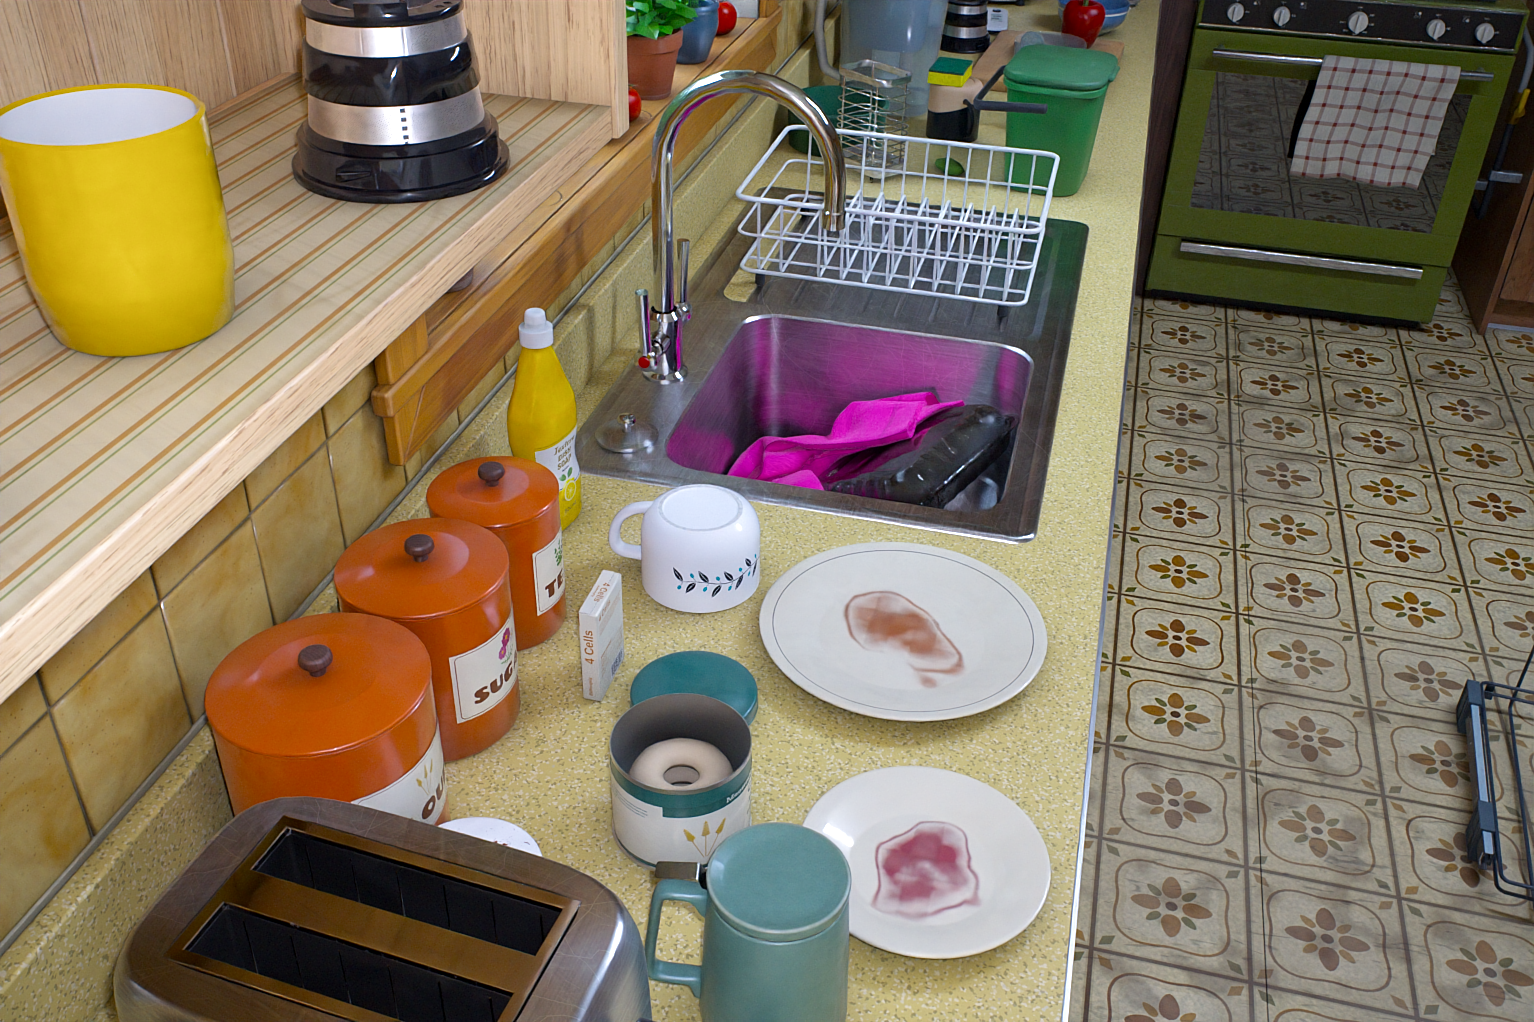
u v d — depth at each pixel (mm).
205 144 581
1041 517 1402
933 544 1358
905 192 2147
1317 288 3832
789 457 1695
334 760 887
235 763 900
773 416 1840
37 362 589
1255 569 2910
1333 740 2480
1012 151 1956
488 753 1104
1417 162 3521
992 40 2880
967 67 2305
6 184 557
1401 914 2155
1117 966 2062
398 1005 731
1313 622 2764
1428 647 2706
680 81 1887
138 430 545
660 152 1478
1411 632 2744
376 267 677
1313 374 3646
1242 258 3841
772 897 834
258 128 842
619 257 1694
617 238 1704
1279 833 2290
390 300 651
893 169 2174
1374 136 3508
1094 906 2155
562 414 1299
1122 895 2174
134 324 584
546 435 1288
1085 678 1196
